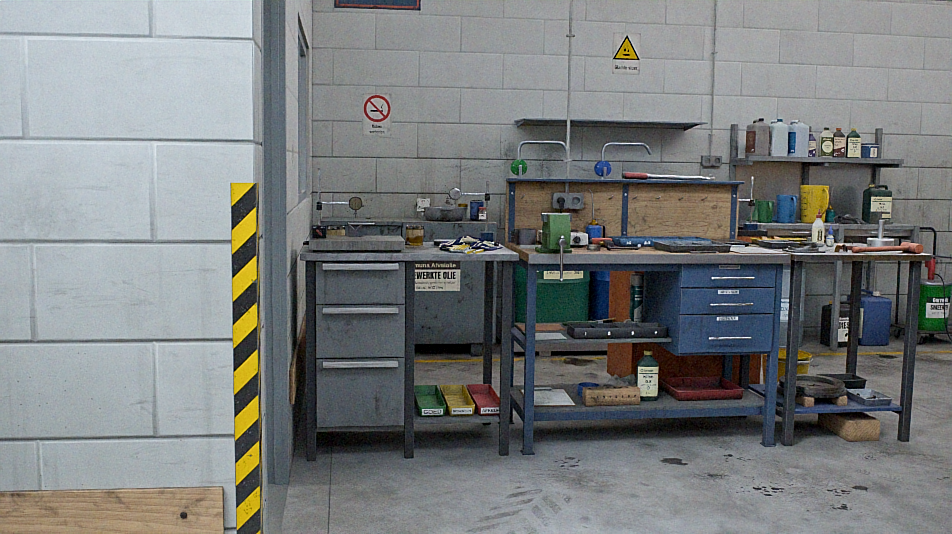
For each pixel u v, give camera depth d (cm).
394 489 363.7
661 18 671.6
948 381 562.4
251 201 230.8
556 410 417.7
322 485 366.8
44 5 219.5
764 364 512.9
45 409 229.9
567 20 662.8
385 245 390.1
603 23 666.2
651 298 449.9
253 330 234.4
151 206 228.3
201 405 235.1
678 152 684.3
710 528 327.6
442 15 650.3
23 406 229.0
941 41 703.6
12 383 228.1
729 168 689.7
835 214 705.7
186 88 226.2
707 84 681.7
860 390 454.3
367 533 319.5
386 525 327.0
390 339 393.9
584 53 666.7
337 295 388.8
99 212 226.5
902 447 425.8
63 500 231.2
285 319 359.9
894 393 530.7
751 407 430.7
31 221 224.5
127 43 223.2
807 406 432.4
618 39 668.7
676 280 415.8
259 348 238.1
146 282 230.0
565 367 591.2
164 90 225.6
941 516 339.5
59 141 223.7
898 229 652.9
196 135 227.8
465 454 409.6
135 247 228.7
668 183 461.0
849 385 463.4
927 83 705.7
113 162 225.7
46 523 231.2
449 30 651.8
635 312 455.0
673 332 419.6
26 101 221.7
